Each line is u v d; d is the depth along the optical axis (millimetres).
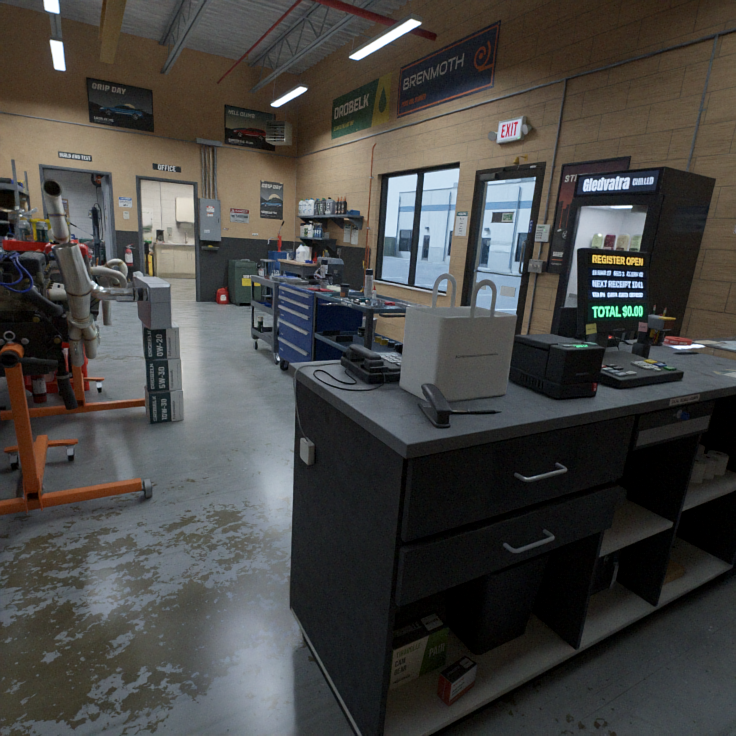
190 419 3480
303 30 7083
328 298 3736
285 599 1822
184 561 1992
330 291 4170
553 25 4245
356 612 1207
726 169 3194
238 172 8916
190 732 1317
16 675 1446
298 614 1584
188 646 1588
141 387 4095
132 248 8377
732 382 1602
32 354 1993
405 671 1372
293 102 9083
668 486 1686
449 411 1016
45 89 7274
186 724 1338
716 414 2045
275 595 1839
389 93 6476
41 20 7058
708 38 3219
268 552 2085
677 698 1522
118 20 2916
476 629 1464
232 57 8334
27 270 1973
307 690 1463
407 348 1247
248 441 3180
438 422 1022
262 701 1419
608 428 1273
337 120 7793
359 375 1342
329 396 1220
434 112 5717
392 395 1218
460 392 1204
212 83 8344
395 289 6702
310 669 1535
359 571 1177
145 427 3289
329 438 1274
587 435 1234
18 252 2255
